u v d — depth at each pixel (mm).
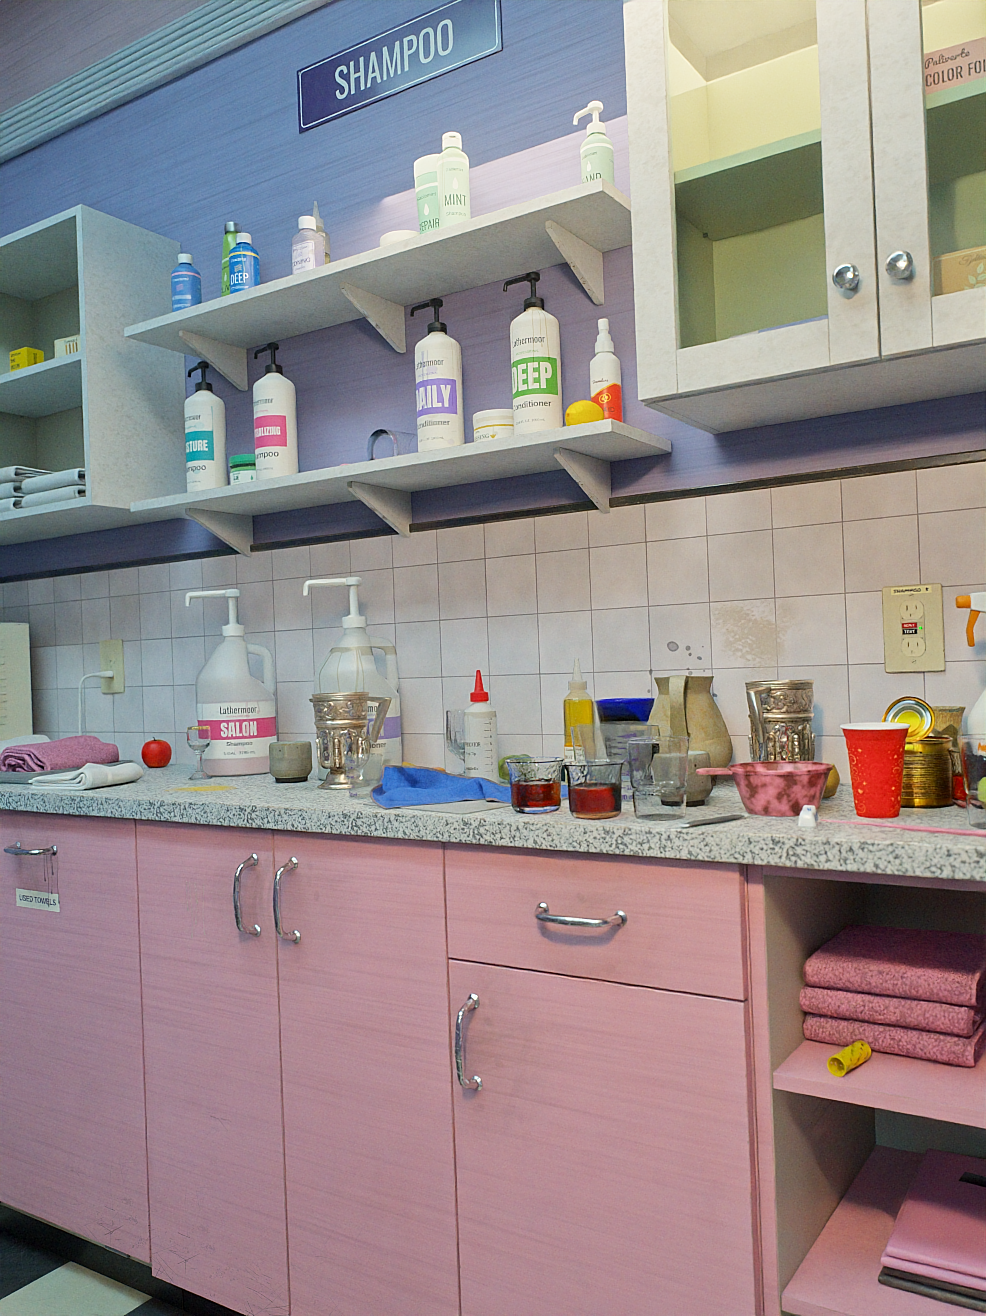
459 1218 1460
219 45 2325
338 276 1915
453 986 1459
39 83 2715
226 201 2355
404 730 2096
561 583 1898
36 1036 1981
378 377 2129
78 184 2636
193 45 2369
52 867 1946
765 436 1701
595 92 1856
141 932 1814
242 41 2309
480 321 1994
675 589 1779
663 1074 1291
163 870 1781
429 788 1725
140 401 2327
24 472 2420
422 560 2065
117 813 1812
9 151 2751
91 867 1885
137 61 2468
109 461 2255
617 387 1750
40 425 2713
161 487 2367
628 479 1833
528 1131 1397
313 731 2227
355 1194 1561
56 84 2638
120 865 1841
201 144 2396
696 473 1765
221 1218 1717
